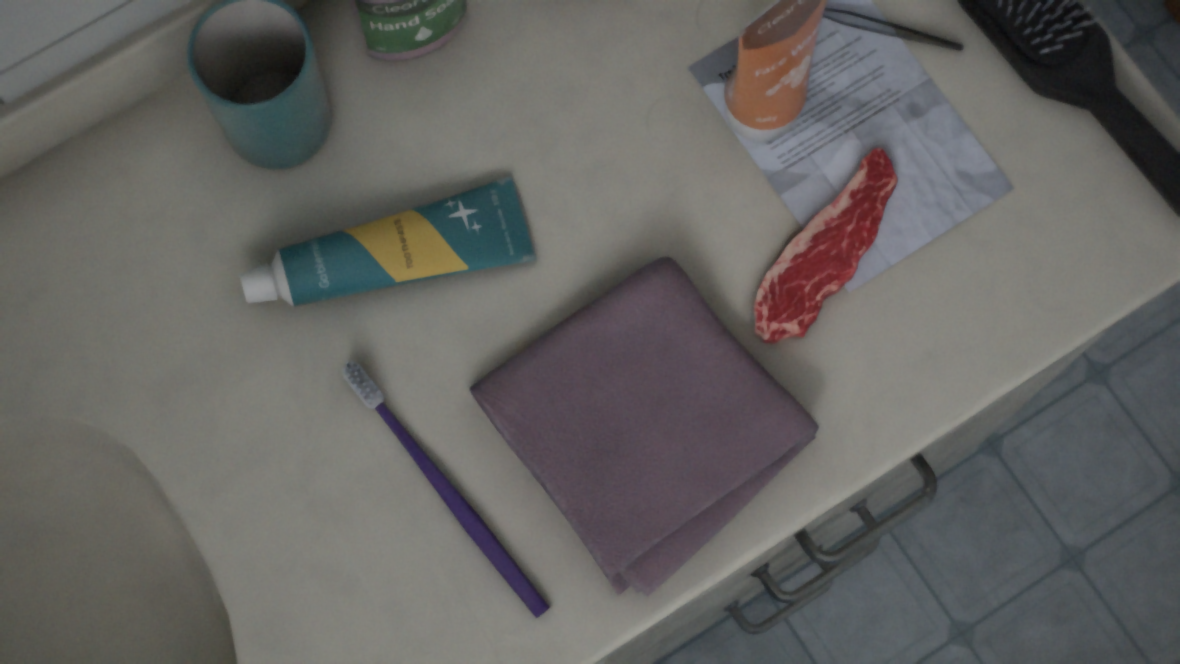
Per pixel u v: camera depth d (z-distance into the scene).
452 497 0.968
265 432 0.986
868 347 1.002
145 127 1.038
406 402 0.992
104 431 0.992
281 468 0.980
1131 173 1.034
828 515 1.245
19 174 1.029
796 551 1.418
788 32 0.920
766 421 0.961
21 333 1.001
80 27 0.953
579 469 0.958
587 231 1.021
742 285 1.012
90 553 1.105
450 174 1.031
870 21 1.059
